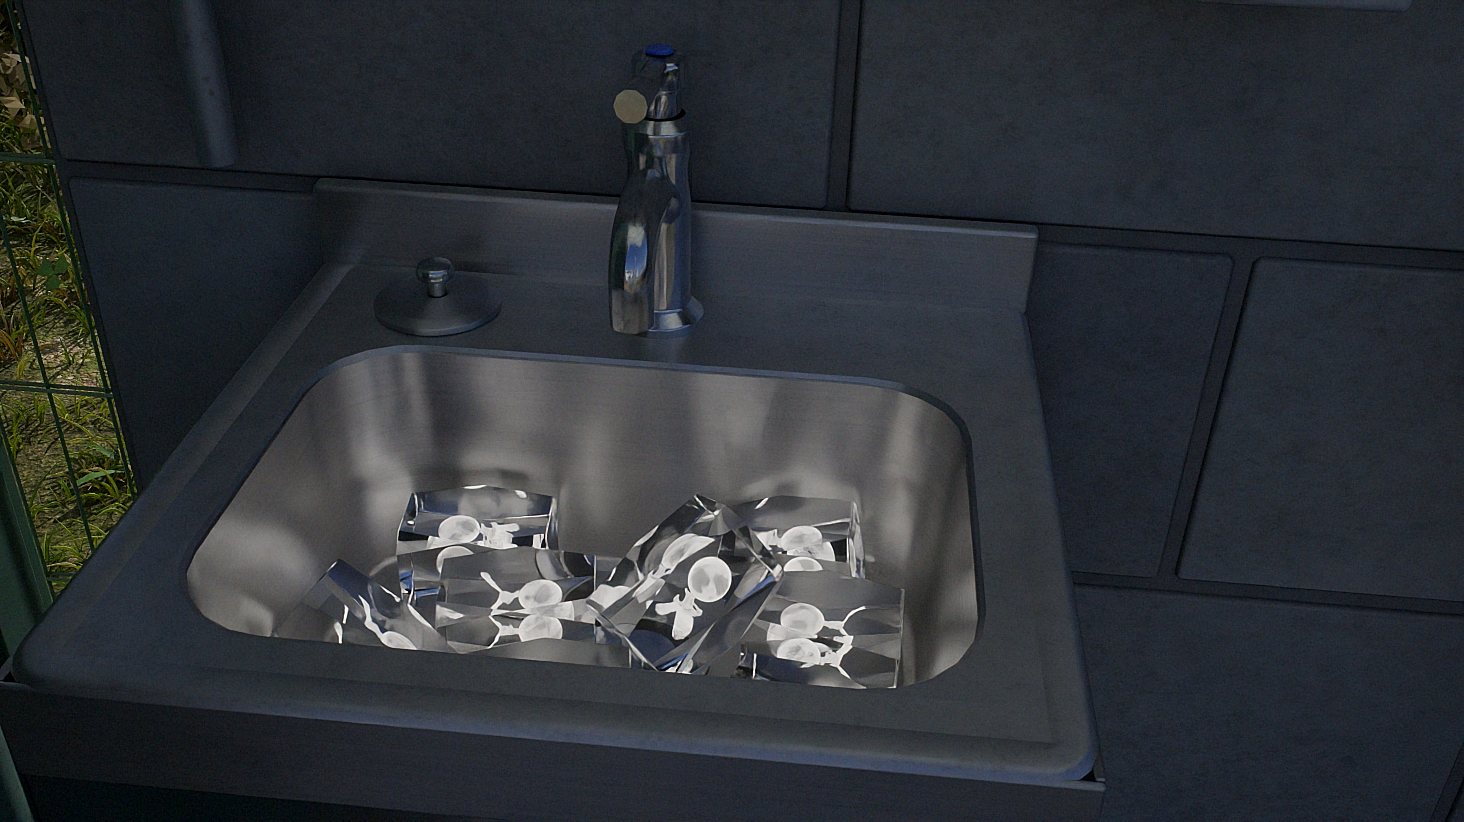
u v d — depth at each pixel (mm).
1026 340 733
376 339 715
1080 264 762
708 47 717
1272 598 877
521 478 740
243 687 496
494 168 764
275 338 710
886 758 477
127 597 538
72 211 810
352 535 725
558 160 758
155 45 745
